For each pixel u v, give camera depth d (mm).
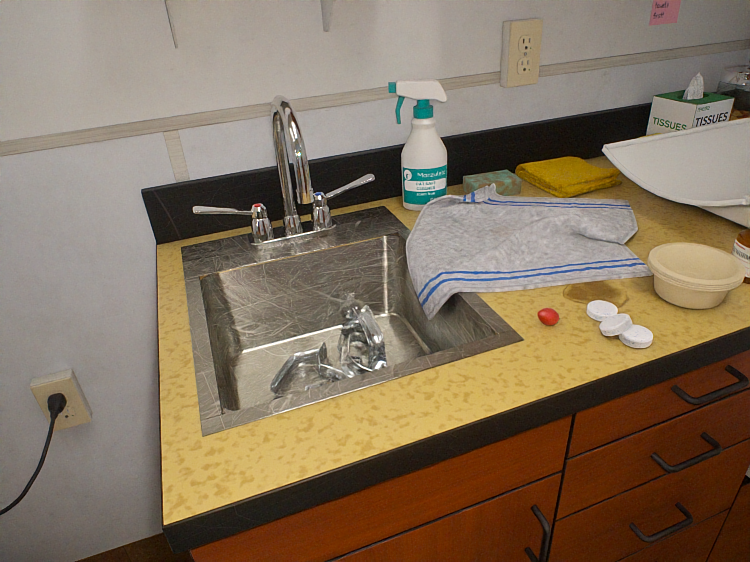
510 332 648
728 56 1208
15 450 1039
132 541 1260
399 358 864
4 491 1073
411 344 894
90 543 1217
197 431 540
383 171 1018
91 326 976
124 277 955
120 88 815
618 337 629
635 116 1170
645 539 820
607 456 717
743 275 639
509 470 650
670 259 720
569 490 724
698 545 998
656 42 1122
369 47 919
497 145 1080
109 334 996
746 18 1176
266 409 559
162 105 847
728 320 644
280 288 881
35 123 796
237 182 928
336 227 923
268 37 855
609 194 1001
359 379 591
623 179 1063
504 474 650
